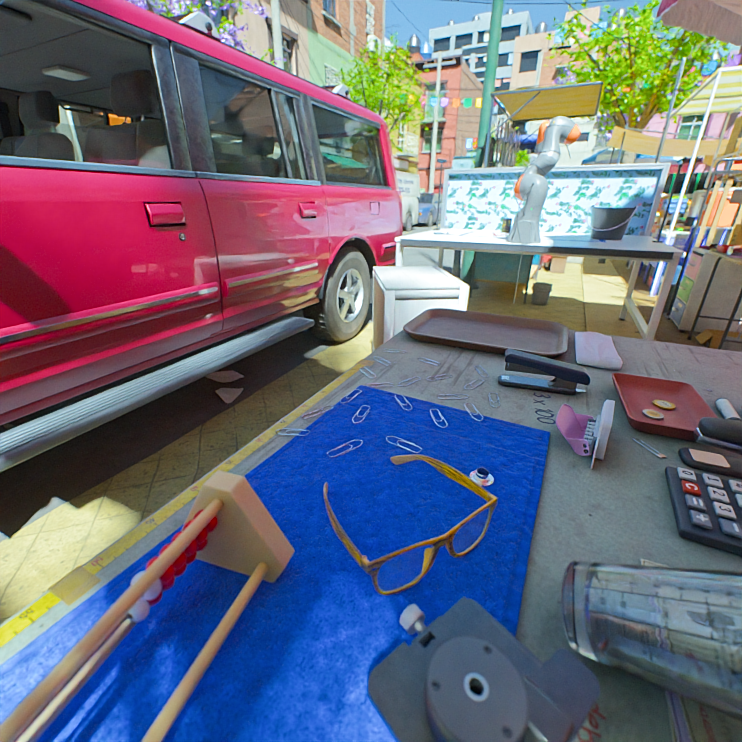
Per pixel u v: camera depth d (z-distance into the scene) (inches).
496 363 28.36
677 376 26.43
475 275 172.01
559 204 140.69
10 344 43.02
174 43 59.57
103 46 59.56
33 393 47.26
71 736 8.39
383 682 8.21
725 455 17.67
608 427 16.93
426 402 22.42
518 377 25.30
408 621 9.67
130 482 59.80
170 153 59.77
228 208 67.65
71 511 54.18
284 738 8.38
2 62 66.83
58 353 48.40
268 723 8.62
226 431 73.14
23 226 42.65
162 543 13.12
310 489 15.61
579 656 10.10
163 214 56.29
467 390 24.28
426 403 22.31
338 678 9.44
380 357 29.18
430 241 114.93
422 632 9.41
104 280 51.01
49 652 9.94
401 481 16.09
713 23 85.88
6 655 10.04
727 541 12.99
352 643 10.19
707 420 16.96
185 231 60.56
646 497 15.56
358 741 8.34
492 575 12.07
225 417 77.85
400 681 8.23
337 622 10.69
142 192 54.12
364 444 18.53
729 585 7.98
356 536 13.44
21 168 42.78
